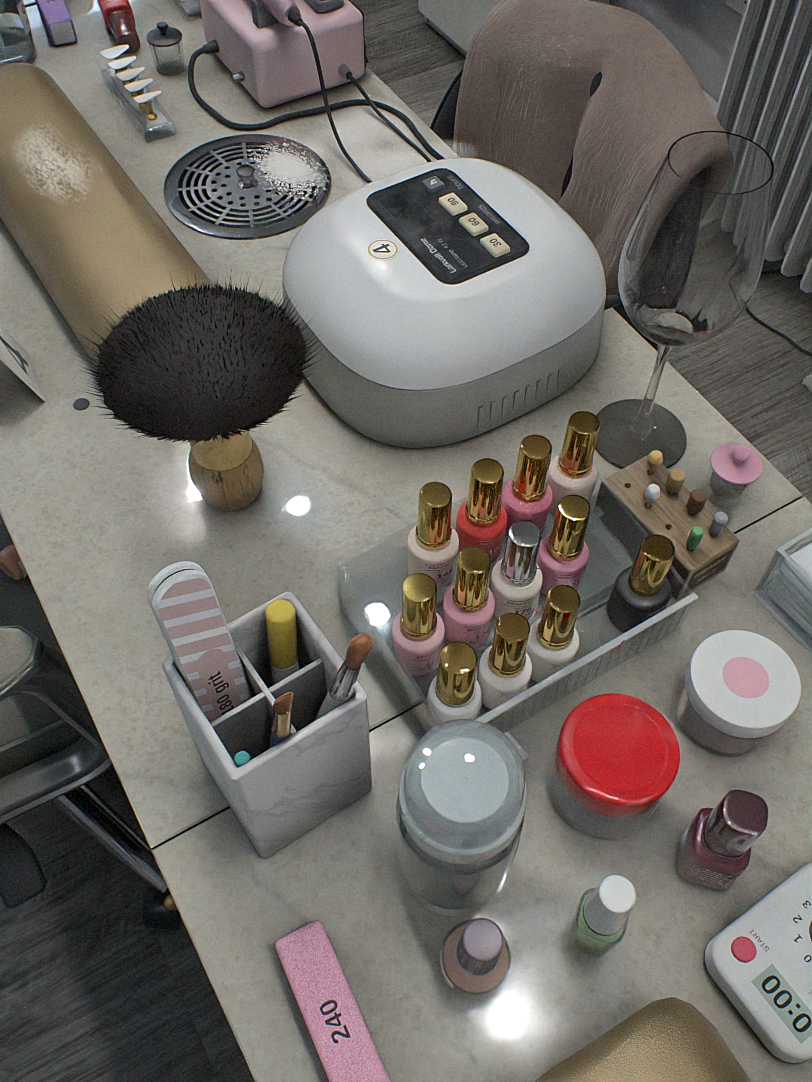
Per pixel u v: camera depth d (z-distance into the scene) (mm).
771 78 1704
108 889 1299
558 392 734
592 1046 447
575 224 714
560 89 1035
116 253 734
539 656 580
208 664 479
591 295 696
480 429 712
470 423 701
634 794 509
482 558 547
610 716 534
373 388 672
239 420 554
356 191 712
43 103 841
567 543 581
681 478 631
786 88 1656
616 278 1030
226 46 948
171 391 550
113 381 563
